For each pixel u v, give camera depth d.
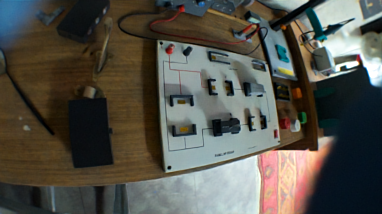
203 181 1.264
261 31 0.495
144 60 0.299
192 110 0.308
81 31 0.225
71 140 0.197
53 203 0.639
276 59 0.496
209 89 0.331
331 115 0.493
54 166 0.192
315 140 0.506
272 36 0.522
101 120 0.224
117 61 0.275
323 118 0.527
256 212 1.464
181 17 0.360
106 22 0.203
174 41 0.334
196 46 0.341
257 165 1.563
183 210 1.138
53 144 0.199
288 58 0.525
